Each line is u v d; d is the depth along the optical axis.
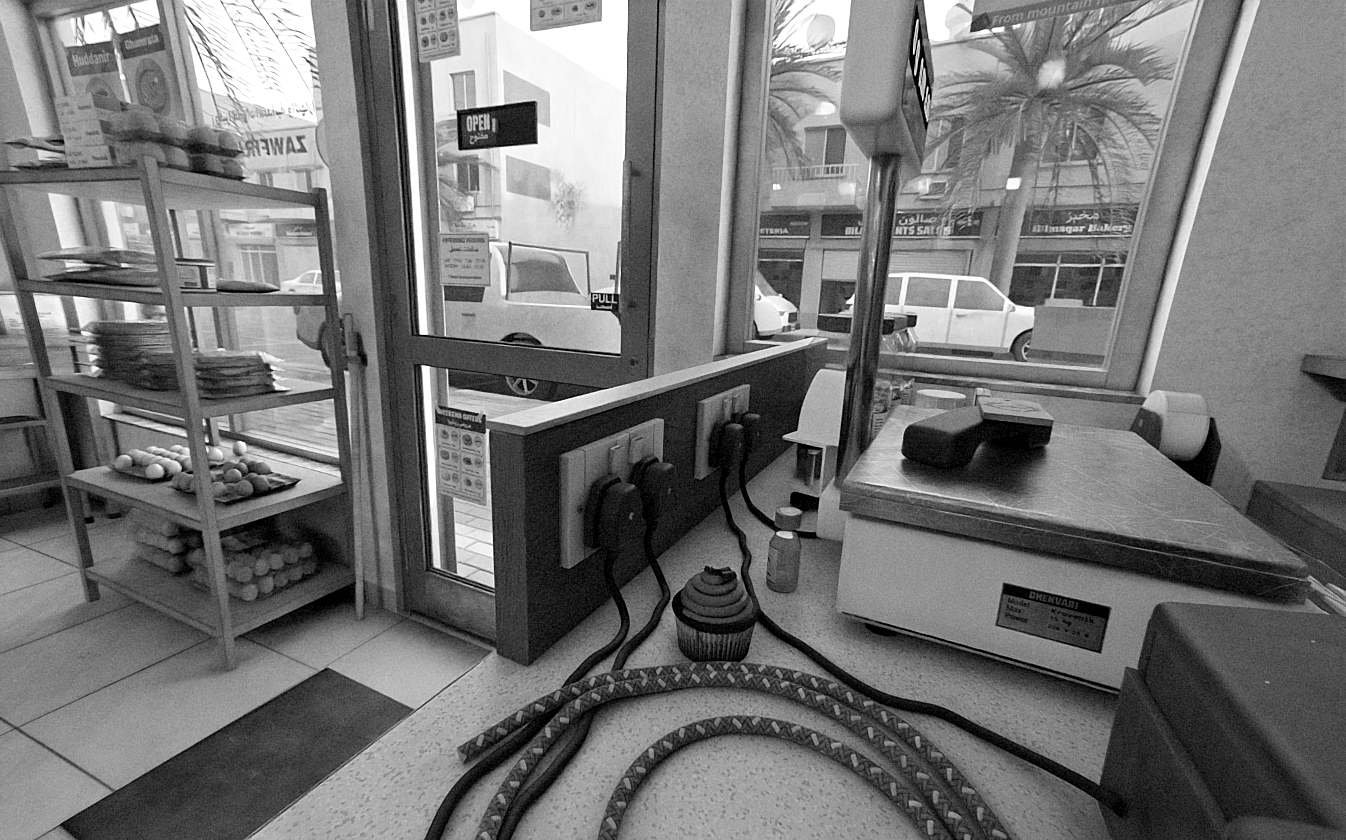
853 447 0.587
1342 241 0.866
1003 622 0.407
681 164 1.281
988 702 0.397
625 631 0.450
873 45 0.416
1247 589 0.339
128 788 1.365
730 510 0.720
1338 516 0.797
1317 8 0.838
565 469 0.409
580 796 0.311
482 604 1.900
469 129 1.578
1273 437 0.935
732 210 1.323
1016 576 0.398
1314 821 0.177
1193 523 0.375
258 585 1.895
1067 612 0.388
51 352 2.528
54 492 2.913
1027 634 0.402
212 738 1.500
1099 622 0.381
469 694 0.384
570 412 0.416
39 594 2.147
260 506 1.769
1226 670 0.232
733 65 1.218
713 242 1.283
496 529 0.400
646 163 1.350
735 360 0.753
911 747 0.354
